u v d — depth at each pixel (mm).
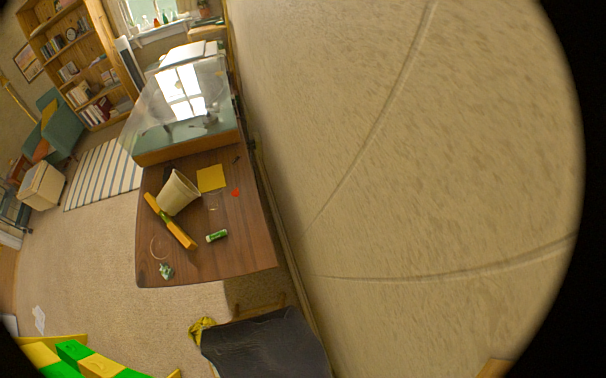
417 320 75
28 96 765
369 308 148
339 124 158
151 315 612
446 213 63
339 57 124
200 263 315
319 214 271
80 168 1201
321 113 187
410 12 51
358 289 173
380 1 63
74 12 590
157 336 543
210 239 336
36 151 798
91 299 565
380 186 119
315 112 201
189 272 302
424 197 79
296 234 508
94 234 844
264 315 362
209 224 368
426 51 54
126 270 744
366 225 146
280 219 762
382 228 123
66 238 770
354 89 121
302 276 582
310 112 215
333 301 276
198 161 473
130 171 1181
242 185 428
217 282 772
